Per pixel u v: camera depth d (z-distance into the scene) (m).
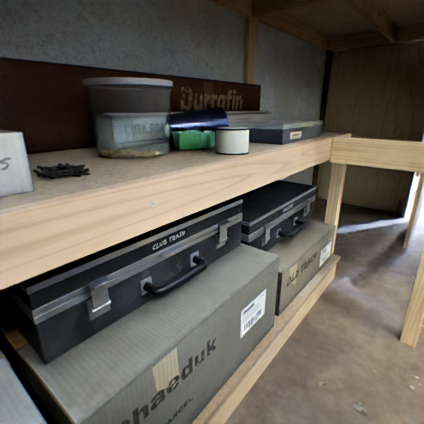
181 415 0.489
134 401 0.388
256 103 1.129
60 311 0.393
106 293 0.436
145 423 0.417
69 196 0.288
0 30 0.561
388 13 1.327
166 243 0.525
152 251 0.503
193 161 0.474
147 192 0.352
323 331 0.875
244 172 0.513
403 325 0.818
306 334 0.863
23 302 0.381
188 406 0.501
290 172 0.665
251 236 0.757
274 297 0.714
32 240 0.261
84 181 0.347
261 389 0.695
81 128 0.622
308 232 0.986
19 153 0.289
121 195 0.324
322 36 1.658
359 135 1.873
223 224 0.623
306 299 0.875
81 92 0.607
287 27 1.342
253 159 0.527
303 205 1.014
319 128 0.852
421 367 0.753
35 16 0.600
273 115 1.451
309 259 0.891
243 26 1.126
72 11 0.652
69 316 0.406
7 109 0.514
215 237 0.642
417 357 0.783
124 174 0.383
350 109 1.867
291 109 1.591
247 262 0.656
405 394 0.683
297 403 0.662
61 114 0.585
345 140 0.824
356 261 1.271
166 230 0.518
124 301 0.478
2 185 0.283
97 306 0.428
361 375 0.731
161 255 0.510
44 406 0.401
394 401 0.667
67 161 0.477
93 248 0.310
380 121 1.780
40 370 0.387
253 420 0.627
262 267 0.635
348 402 0.665
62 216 0.277
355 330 0.878
